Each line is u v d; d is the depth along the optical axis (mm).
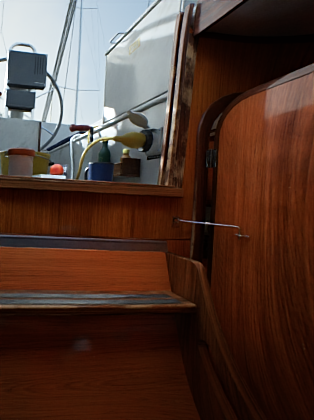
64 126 2790
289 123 640
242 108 746
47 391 635
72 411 628
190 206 852
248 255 704
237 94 862
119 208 822
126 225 825
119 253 774
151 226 836
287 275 628
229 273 757
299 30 864
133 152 1154
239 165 743
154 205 836
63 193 800
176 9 915
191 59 832
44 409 622
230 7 727
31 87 1950
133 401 653
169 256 775
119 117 1264
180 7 899
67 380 649
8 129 1909
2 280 706
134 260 773
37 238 763
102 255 765
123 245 793
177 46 863
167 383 677
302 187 608
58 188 767
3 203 778
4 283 704
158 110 1003
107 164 895
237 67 870
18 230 784
